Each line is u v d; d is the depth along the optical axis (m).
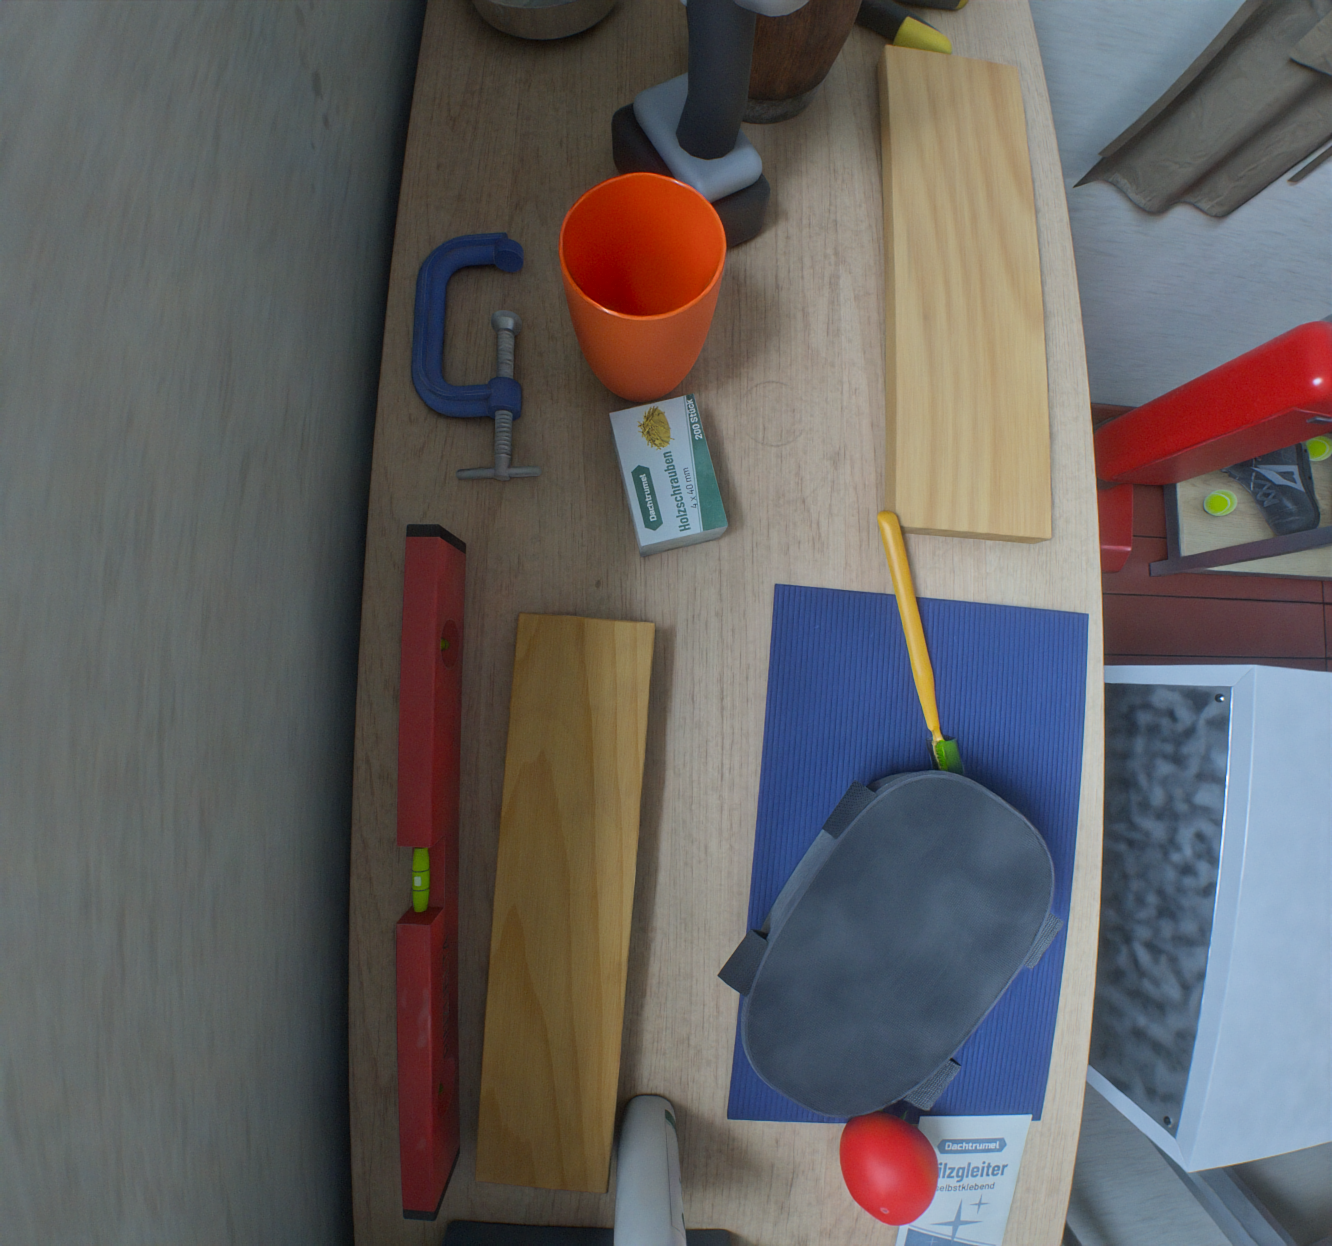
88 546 0.185
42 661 0.169
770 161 0.386
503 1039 0.308
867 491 0.369
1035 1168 0.337
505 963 0.311
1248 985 0.387
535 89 0.390
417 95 0.390
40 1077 0.157
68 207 0.164
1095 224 0.711
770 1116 0.337
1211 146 0.521
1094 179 0.625
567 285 0.259
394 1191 0.336
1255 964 0.388
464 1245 0.315
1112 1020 0.492
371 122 0.362
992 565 0.366
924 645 0.343
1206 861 0.427
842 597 0.360
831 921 0.278
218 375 0.245
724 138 0.300
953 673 0.357
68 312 0.170
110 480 0.192
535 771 0.319
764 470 0.370
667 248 0.295
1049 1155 0.338
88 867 0.184
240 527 0.266
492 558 0.365
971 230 0.364
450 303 0.378
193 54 0.205
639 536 0.329
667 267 0.308
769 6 0.205
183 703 0.232
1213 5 0.406
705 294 0.253
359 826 0.353
